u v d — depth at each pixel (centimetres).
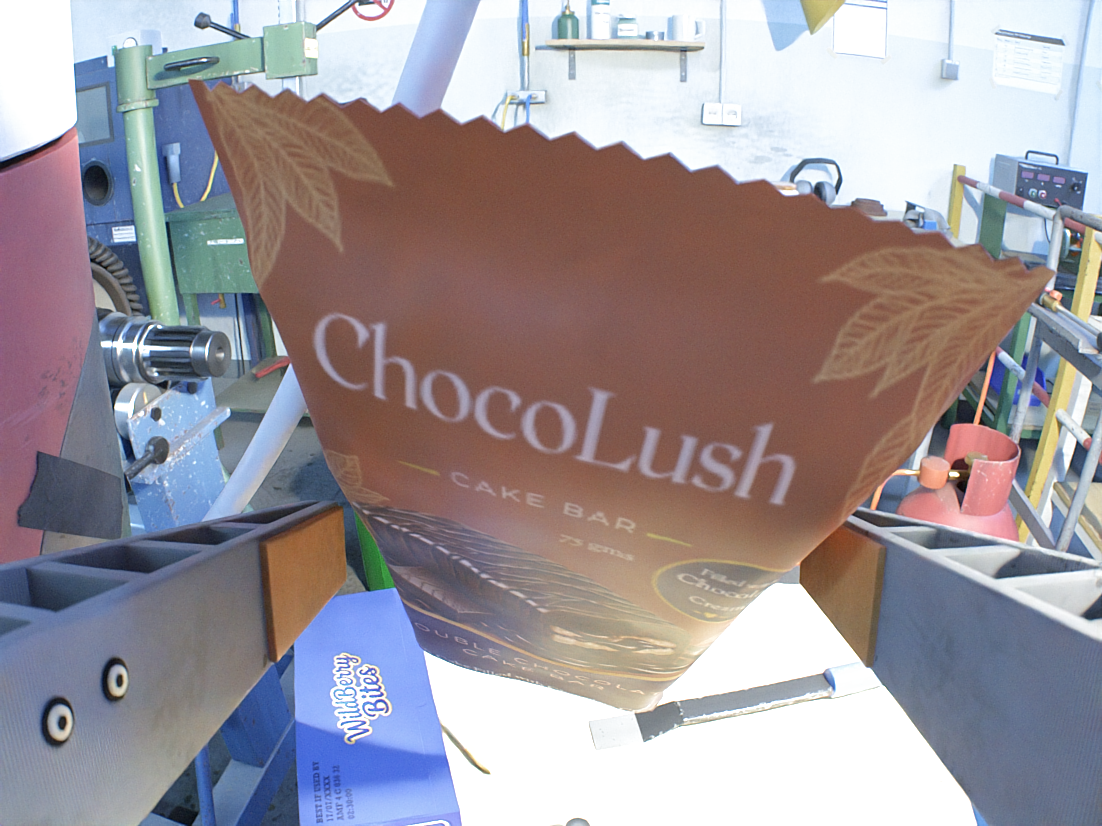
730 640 59.9
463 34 6.4
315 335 7.5
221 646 6.7
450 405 7.5
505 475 8.0
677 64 241.3
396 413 7.8
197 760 104.7
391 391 7.6
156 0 257.0
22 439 12.2
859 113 236.0
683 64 240.4
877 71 228.1
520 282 6.7
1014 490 146.6
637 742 49.9
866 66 228.2
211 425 103.4
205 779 105.1
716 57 237.7
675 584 9.4
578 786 46.8
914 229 187.4
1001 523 132.3
